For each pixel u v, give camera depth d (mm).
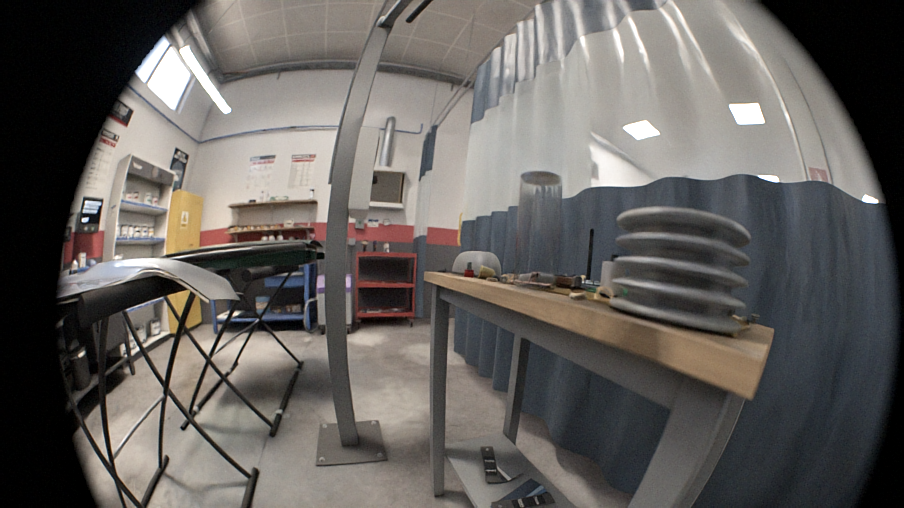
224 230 2267
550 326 307
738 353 102
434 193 3470
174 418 708
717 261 145
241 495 560
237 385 1276
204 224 2071
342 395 979
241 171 2169
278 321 2908
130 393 576
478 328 1745
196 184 1818
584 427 904
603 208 777
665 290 160
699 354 127
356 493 783
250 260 1039
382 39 659
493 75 1373
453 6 1513
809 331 234
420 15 1633
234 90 1585
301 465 839
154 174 813
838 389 140
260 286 2701
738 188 362
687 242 144
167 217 1307
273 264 1110
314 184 2734
